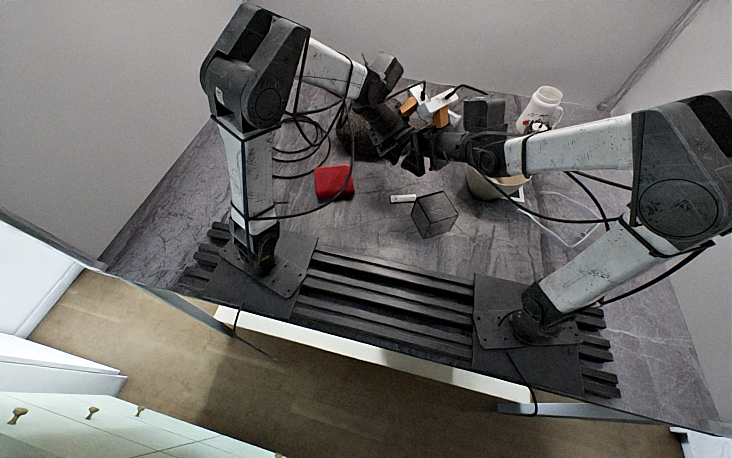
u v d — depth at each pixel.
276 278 0.605
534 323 0.469
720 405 0.531
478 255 0.701
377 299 0.599
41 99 0.519
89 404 0.937
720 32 0.680
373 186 0.814
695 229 0.246
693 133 0.241
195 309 1.037
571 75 0.955
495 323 0.560
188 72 0.833
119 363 1.339
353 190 0.772
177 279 0.660
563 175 0.843
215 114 0.369
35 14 0.488
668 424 0.587
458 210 0.772
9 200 0.506
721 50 0.669
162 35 0.727
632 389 0.552
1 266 1.252
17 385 0.887
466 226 0.745
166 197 0.785
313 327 0.607
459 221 0.753
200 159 0.862
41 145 0.534
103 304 1.485
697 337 0.591
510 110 1.002
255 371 1.328
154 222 0.742
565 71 0.950
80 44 0.560
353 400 1.271
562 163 0.369
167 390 1.284
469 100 0.500
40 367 0.939
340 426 1.220
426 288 0.638
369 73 0.494
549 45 0.901
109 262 0.681
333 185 0.772
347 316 0.587
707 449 1.070
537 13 0.843
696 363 0.578
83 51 0.567
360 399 1.273
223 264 0.631
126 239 0.714
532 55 0.935
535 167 0.408
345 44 1.049
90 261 0.654
